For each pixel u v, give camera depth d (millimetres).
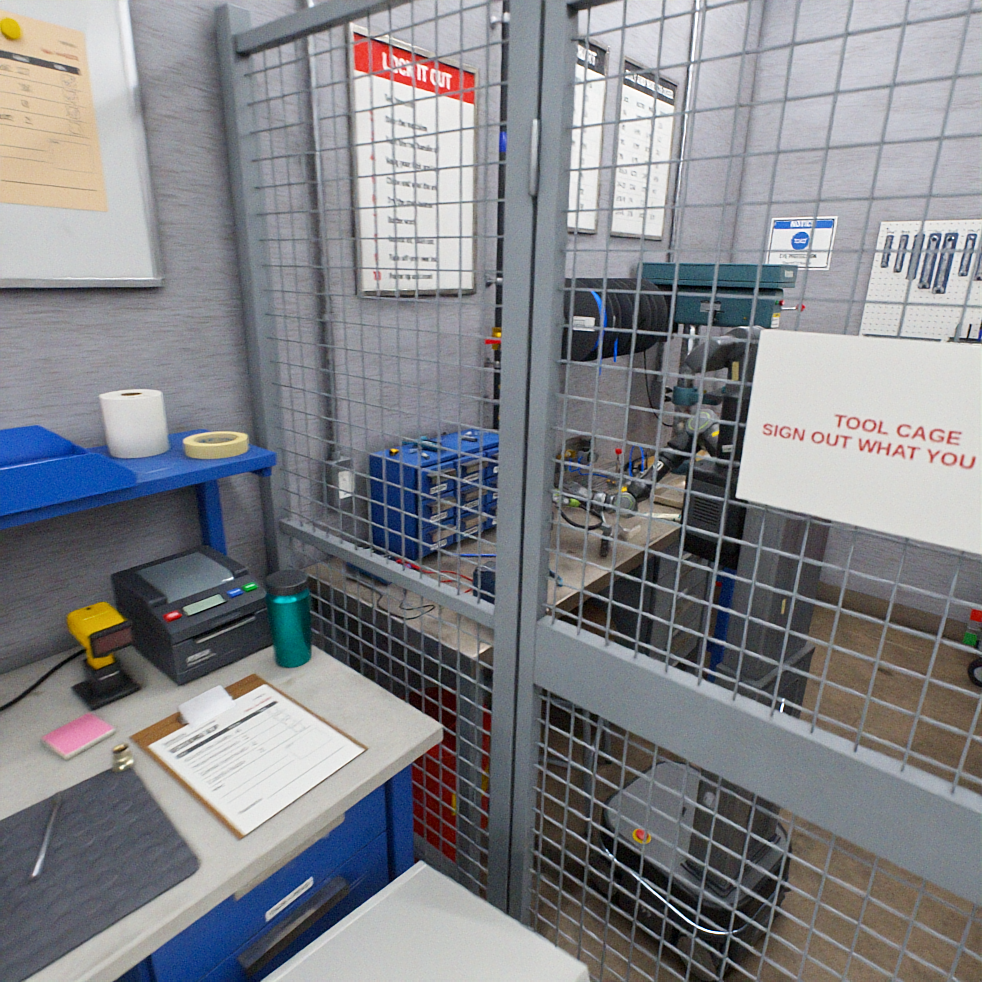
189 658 1197
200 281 1357
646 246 2720
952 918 1787
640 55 2380
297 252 1511
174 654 1174
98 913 778
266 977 895
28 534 1220
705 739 918
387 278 1720
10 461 1121
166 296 1313
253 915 938
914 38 2735
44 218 1114
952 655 3029
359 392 1741
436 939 908
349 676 1241
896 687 2785
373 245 1663
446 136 1765
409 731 1098
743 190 3300
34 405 1181
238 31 1246
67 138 1113
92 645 1060
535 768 1195
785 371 732
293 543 1611
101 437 1279
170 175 1268
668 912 1624
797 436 740
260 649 1322
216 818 917
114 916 774
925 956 1686
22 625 1247
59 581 1280
